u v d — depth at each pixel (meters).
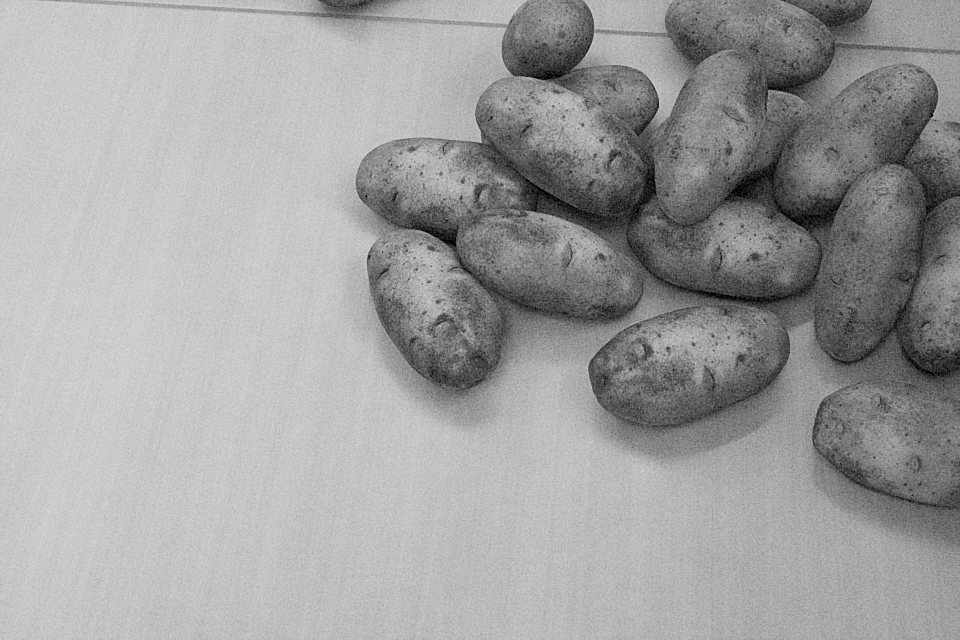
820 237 0.845
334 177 0.879
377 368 0.798
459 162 0.813
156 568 0.731
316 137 0.899
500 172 0.811
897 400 0.720
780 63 0.872
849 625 0.706
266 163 0.887
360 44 0.945
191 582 0.726
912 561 0.725
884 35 0.941
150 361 0.804
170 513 0.749
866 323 0.754
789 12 0.881
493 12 0.960
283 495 0.754
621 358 0.746
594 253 0.776
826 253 0.771
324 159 0.888
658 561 0.728
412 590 0.721
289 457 0.767
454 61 0.935
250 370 0.799
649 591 0.718
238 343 0.810
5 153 0.896
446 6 0.965
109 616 0.716
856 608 0.711
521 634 0.707
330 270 0.838
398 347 0.775
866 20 0.949
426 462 0.763
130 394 0.791
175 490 0.756
